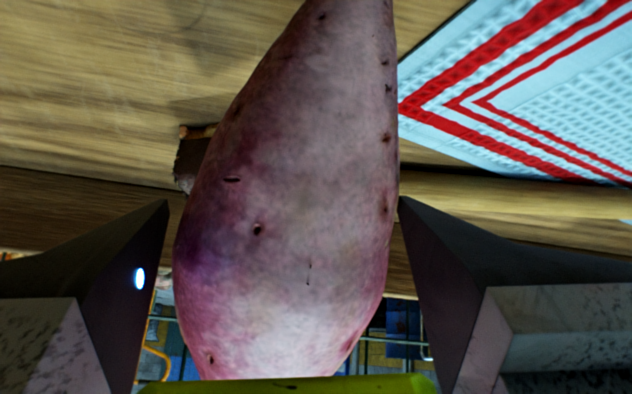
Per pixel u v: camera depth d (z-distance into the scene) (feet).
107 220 1.342
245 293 0.372
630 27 0.606
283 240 0.370
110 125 1.036
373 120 0.396
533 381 0.240
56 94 0.922
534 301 0.248
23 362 0.208
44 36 0.746
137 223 0.370
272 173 0.375
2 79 0.884
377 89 0.403
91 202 1.350
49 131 1.092
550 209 1.060
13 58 0.813
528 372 0.245
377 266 0.416
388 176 0.411
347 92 0.386
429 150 1.022
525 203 1.055
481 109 0.828
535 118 0.840
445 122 0.883
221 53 0.752
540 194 1.051
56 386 0.224
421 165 1.101
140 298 0.355
